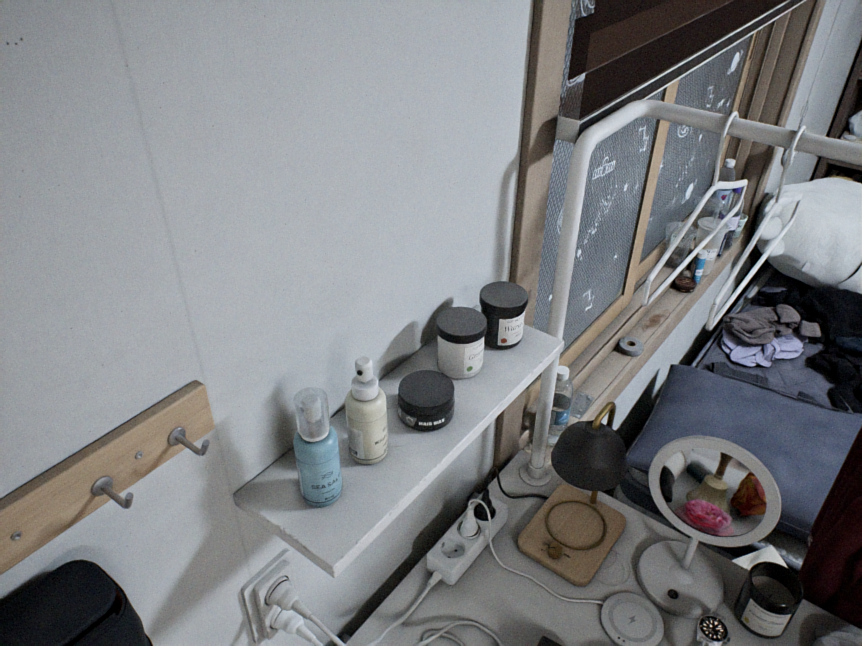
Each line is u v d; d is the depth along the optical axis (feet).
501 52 2.792
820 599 3.639
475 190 3.024
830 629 3.527
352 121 2.245
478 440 4.107
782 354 7.780
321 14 1.984
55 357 1.712
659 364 7.400
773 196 8.169
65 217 1.603
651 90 3.696
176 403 2.016
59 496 1.809
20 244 1.544
